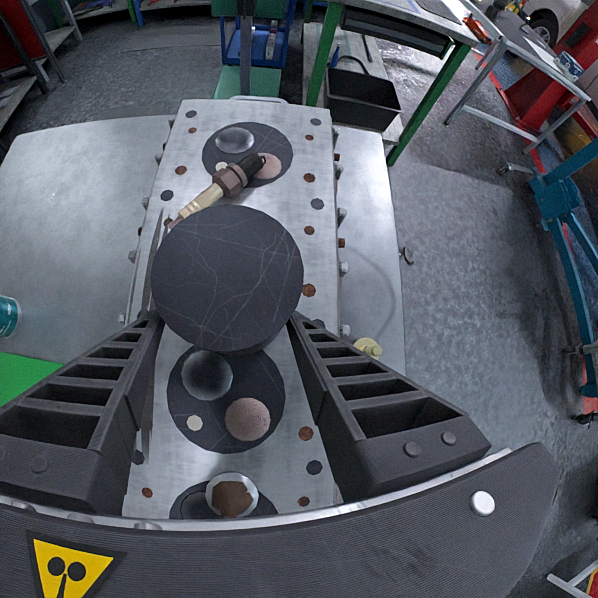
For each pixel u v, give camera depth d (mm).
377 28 817
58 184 323
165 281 102
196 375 160
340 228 359
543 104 1737
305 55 1442
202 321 100
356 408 72
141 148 354
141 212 329
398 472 53
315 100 1098
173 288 102
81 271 300
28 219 304
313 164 210
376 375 88
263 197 196
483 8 1091
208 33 1704
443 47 849
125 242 317
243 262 108
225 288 104
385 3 629
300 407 164
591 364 1246
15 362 253
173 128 204
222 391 160
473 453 58
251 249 109
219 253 107
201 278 104
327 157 214
